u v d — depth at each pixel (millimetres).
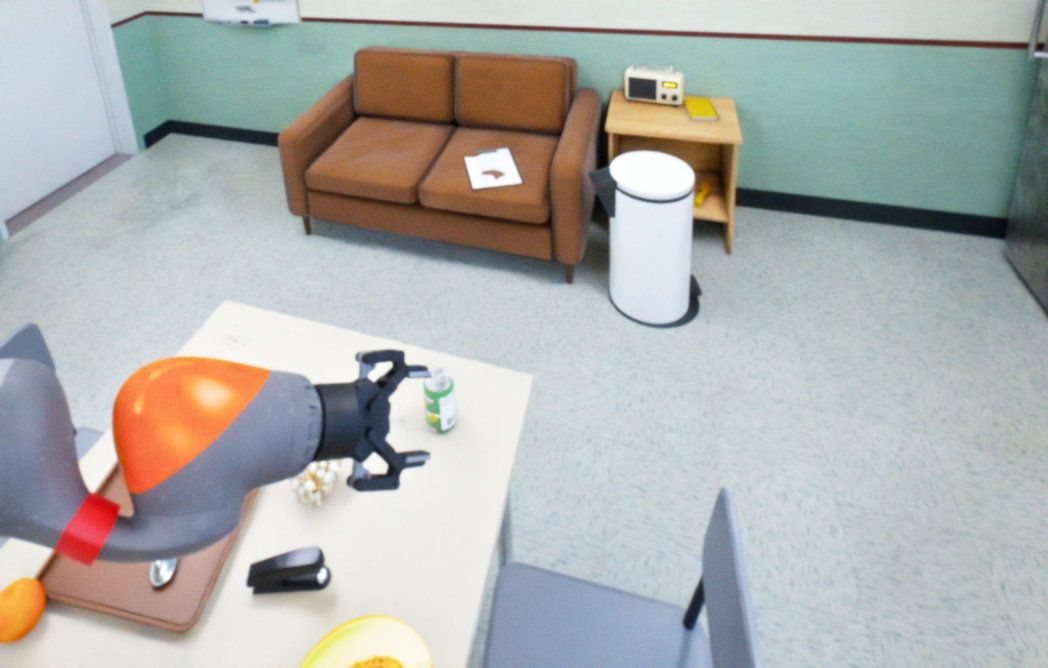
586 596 1218
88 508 558
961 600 1514
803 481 1811
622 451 1942
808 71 2802
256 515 1140
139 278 2924
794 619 1507
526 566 1277
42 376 589
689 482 1835
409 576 1027
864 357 2193
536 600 1219
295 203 3017
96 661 951
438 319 2529
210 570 1056
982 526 1662
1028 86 2521
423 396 1353
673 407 2070
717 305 2478
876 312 2378
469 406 1320
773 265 2665
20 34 3527
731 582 955
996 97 2571
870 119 2765
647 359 2261
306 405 660
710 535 1085
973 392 2031
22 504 526
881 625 1482
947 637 1450
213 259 3016
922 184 2762
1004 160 2623
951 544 1629
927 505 1722
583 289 2623
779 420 1996
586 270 2732
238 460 592
